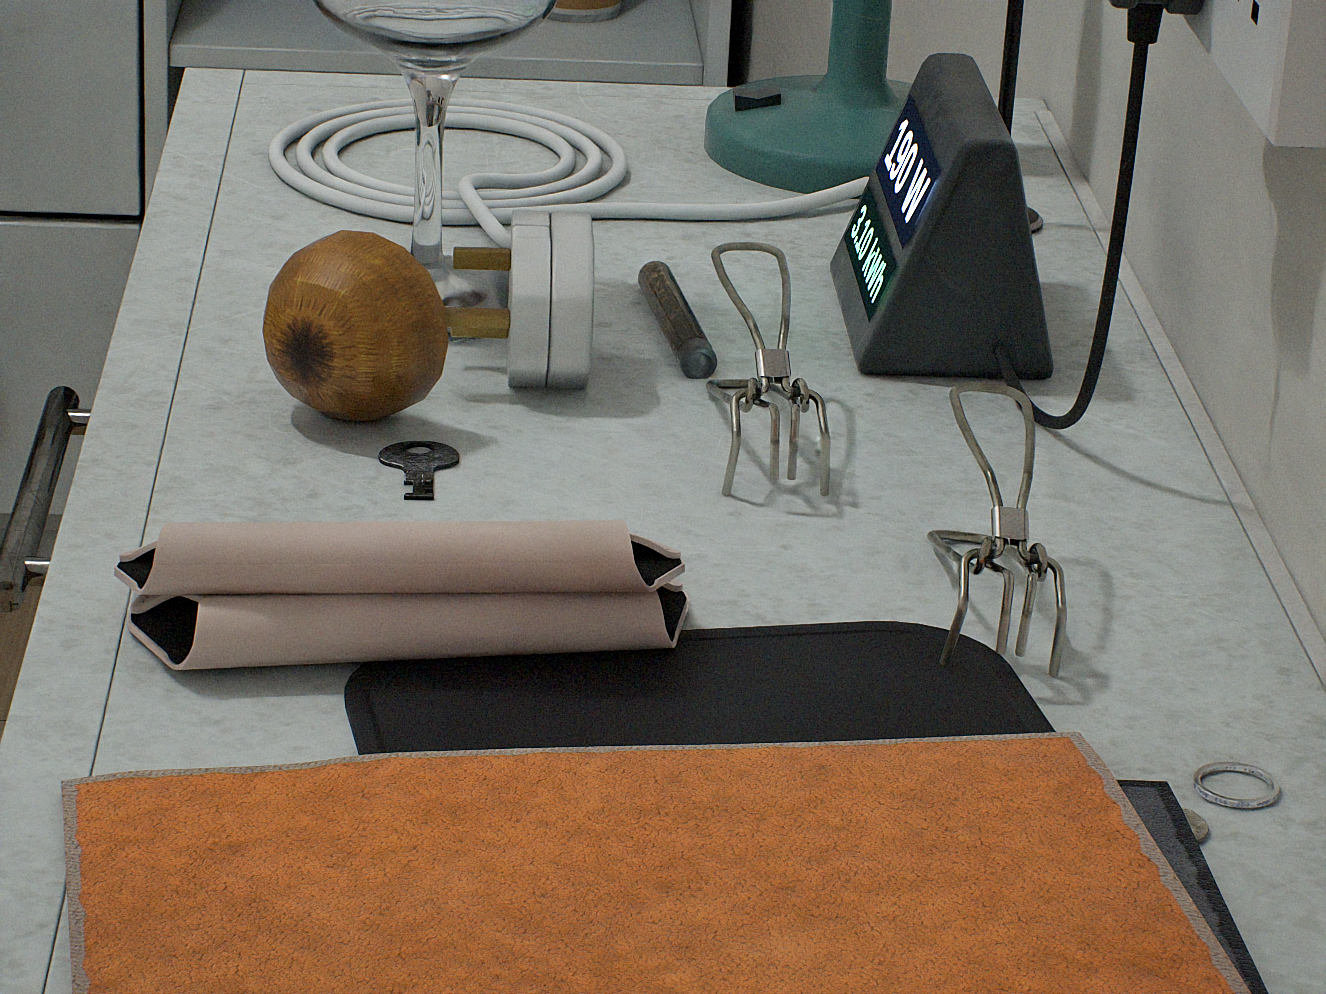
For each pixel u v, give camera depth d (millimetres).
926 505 974
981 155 1036
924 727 842
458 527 848
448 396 1031
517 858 763
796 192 1228
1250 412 998
